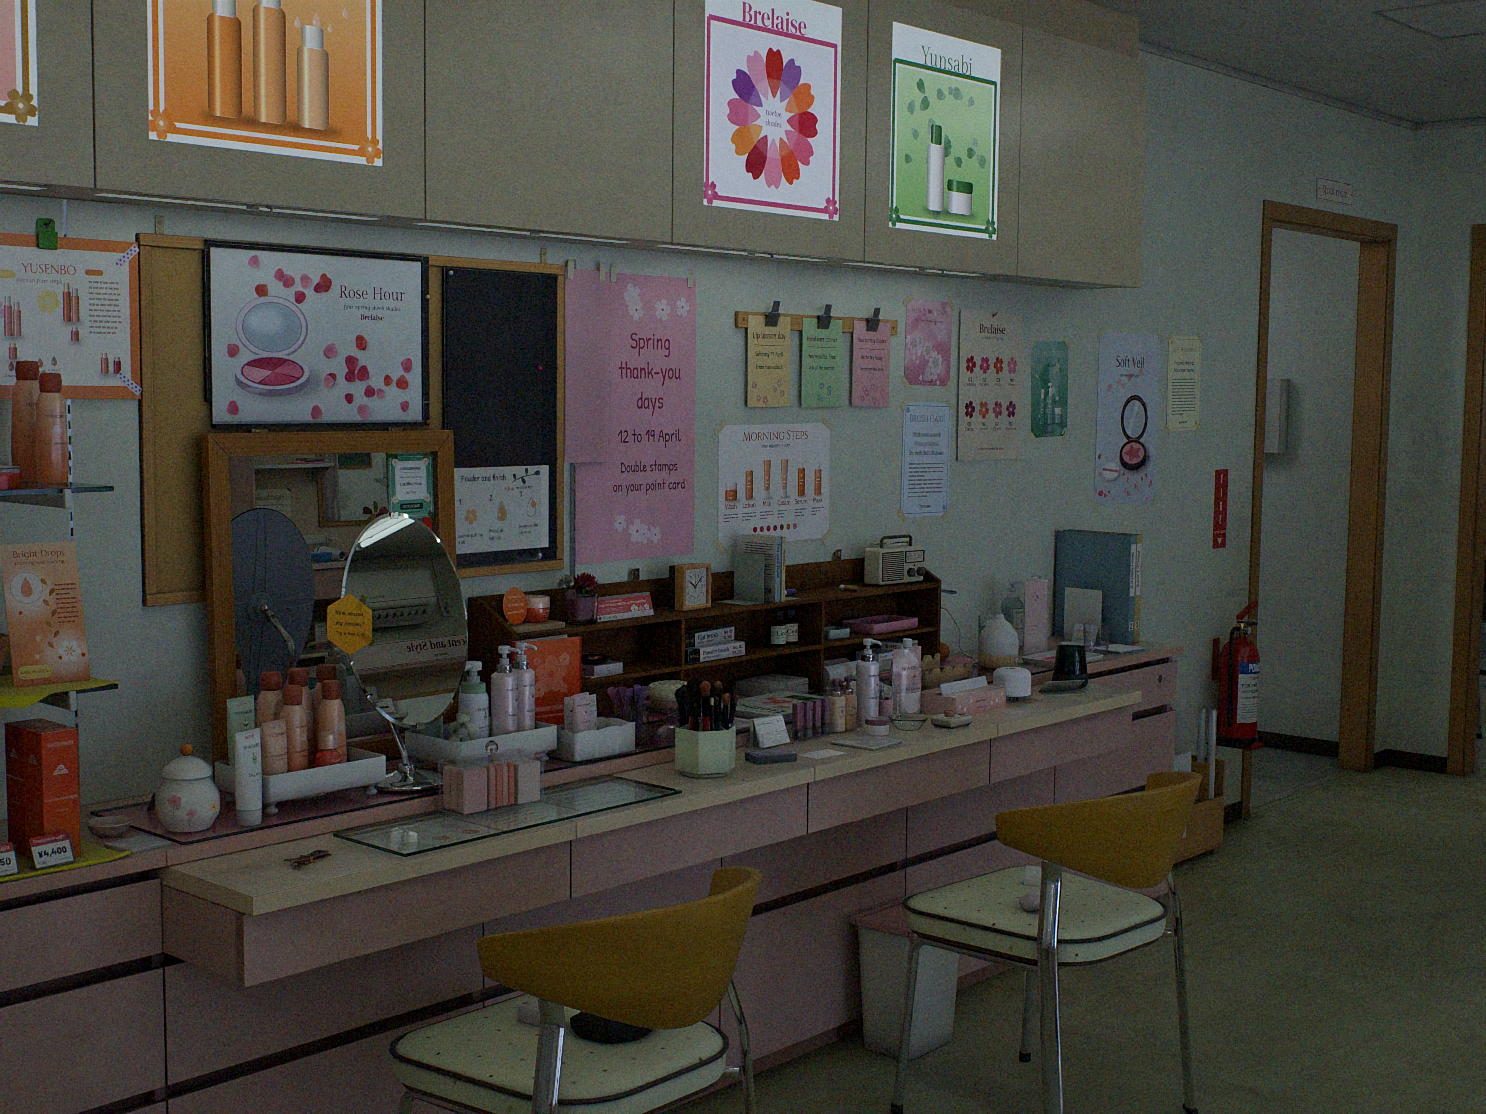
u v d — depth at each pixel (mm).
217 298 3120
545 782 3300
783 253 3948
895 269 4452
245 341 3167
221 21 2891
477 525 3590
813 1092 3772
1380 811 6366
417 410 3458
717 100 3758
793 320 4274
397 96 3150
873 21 4113
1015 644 4551
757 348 4184
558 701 3541
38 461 2748
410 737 3291
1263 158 6020
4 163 2638
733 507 4179
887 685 4230
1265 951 4756
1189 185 5661
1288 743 7433
